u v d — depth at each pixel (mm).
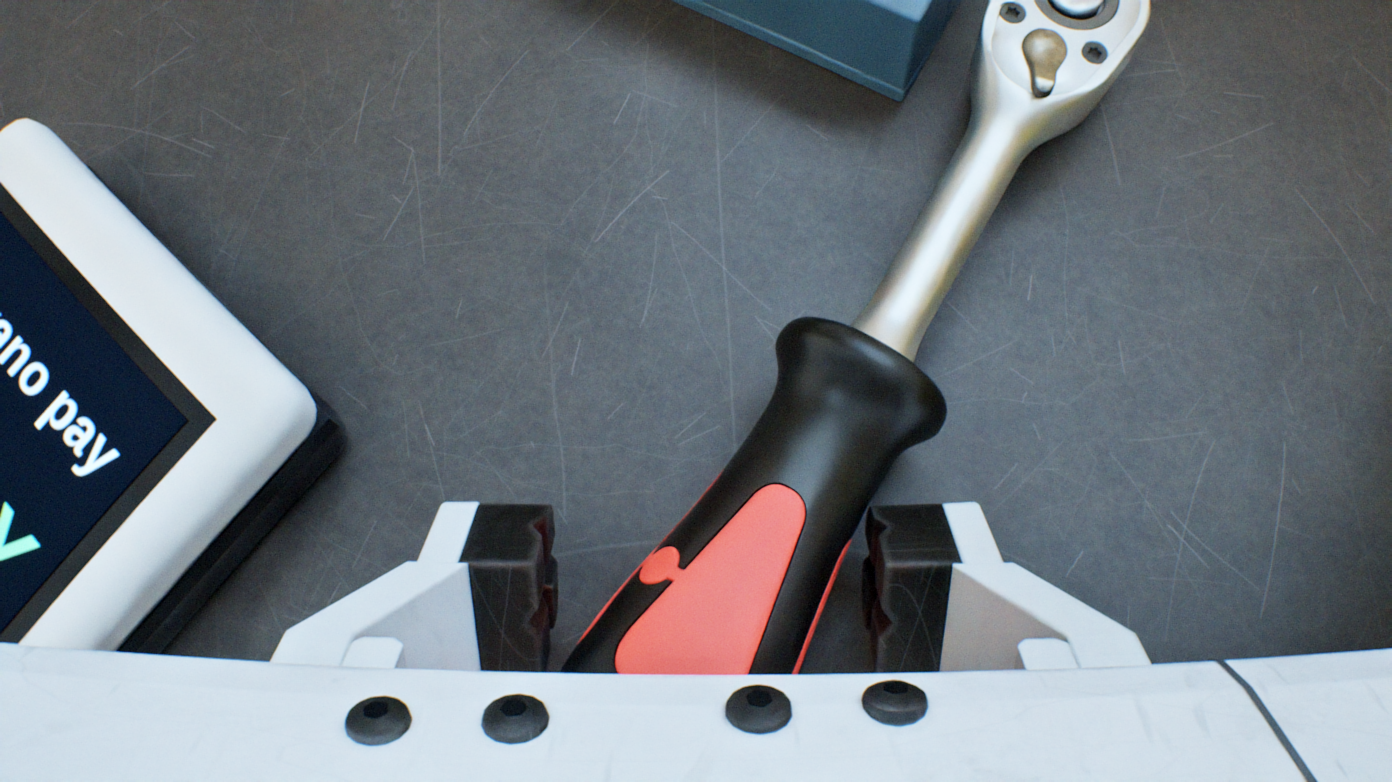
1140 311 170
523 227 180
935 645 138
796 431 144
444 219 182
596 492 166
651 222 179
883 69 177
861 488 144
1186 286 171
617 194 181
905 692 95
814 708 96
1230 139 179
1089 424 165
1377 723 90
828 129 183
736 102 185
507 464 168
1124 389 166
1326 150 177
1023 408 166
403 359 175
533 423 170
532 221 181
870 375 142
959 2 188
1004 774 88
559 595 162
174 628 157
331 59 193
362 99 190
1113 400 166
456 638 134
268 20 197
